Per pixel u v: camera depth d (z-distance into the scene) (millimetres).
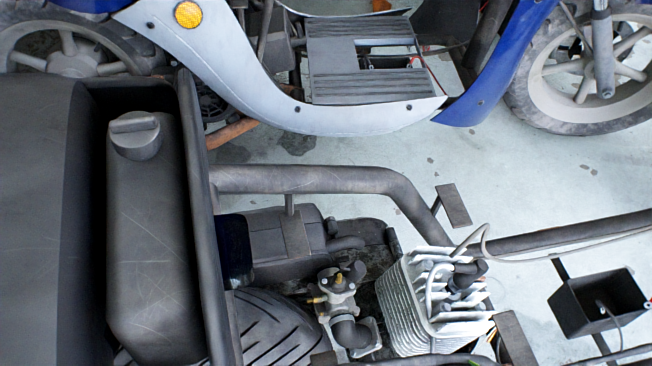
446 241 844
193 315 339
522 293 1155
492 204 1290
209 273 328
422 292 664
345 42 1228
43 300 318
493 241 943
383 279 718
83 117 420
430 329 635
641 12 1085
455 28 1352
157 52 1104
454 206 695
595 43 1104
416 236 1231
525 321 1118
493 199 1299
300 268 703
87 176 392
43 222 348
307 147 1376
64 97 423
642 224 989
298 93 1149
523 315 1126
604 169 1365
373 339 709
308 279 759
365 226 827
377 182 646
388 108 1078
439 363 511
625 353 813
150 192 377
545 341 1094
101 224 403
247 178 572
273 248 680
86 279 347
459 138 1411
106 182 395
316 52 1197
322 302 712
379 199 1288
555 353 1080
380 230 833
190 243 365
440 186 713
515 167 1359
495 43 1644
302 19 1339
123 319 326
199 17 870
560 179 1341
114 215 367
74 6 844
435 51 1297
